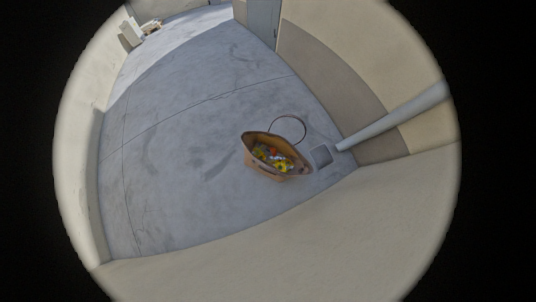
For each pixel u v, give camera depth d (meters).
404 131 0.399
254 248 0.423
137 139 0.873
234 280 0.258
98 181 0.741
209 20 1.652
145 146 0.854
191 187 0.776
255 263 0.319
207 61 1.148
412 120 0.336
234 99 0.977
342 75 0.633
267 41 1.190
